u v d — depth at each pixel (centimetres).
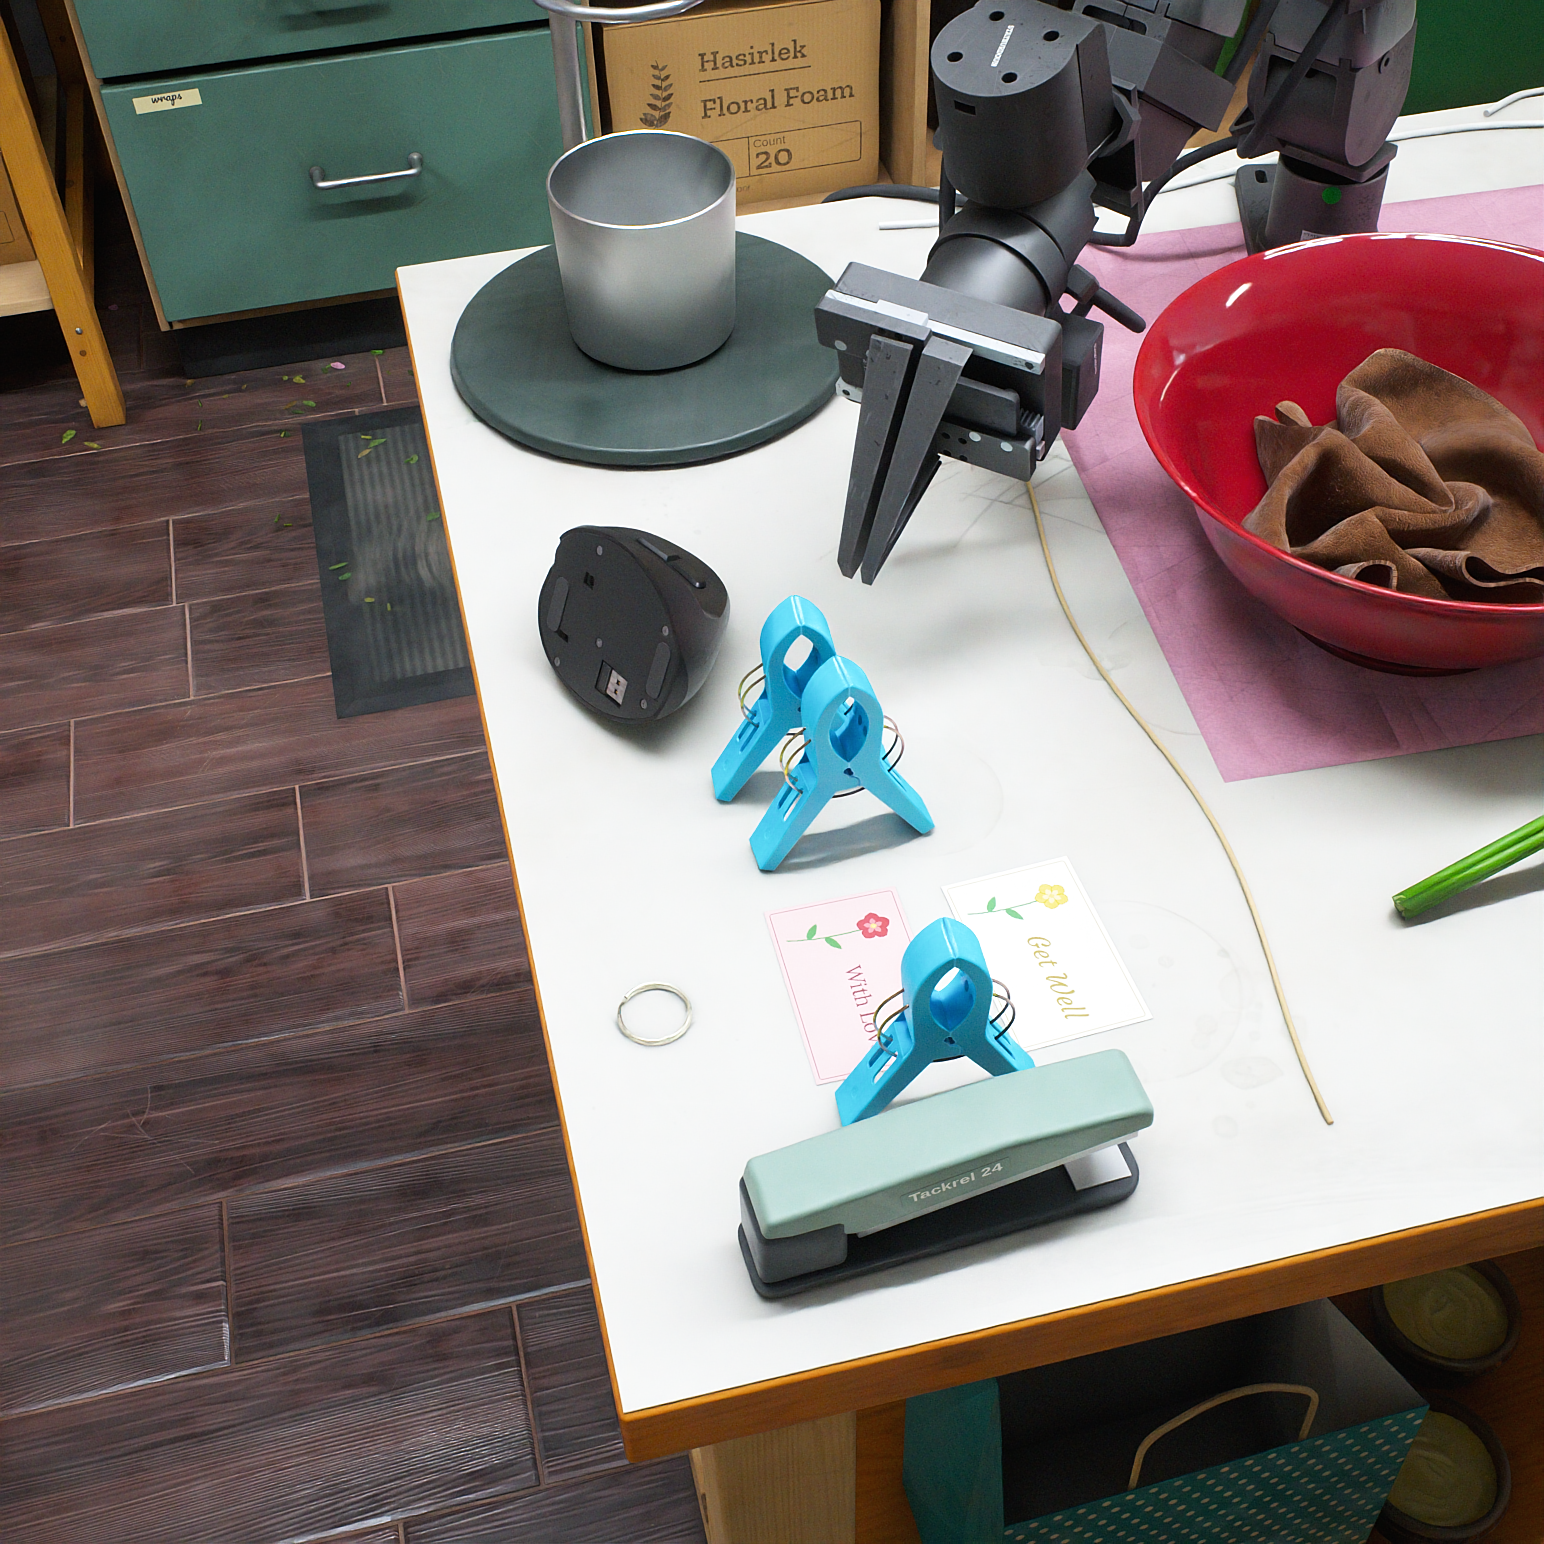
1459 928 81.4
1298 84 100.5
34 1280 170.9
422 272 117.7
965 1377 71.7
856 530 84.9
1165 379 91.1
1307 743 88.9
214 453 251.6
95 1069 186.1
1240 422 96.7
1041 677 92.3
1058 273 86.7
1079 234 88.1
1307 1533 114.2
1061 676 92.3
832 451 104.6
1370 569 88.9
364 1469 158.4
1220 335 94.8
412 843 204.8
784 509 101.4
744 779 86.4
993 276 84.8
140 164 234.5
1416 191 120.9
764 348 109.2
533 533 100.6
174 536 240.5
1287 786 87.1
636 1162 74.7
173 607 231.3
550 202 103.2
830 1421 79.6
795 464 103.9
